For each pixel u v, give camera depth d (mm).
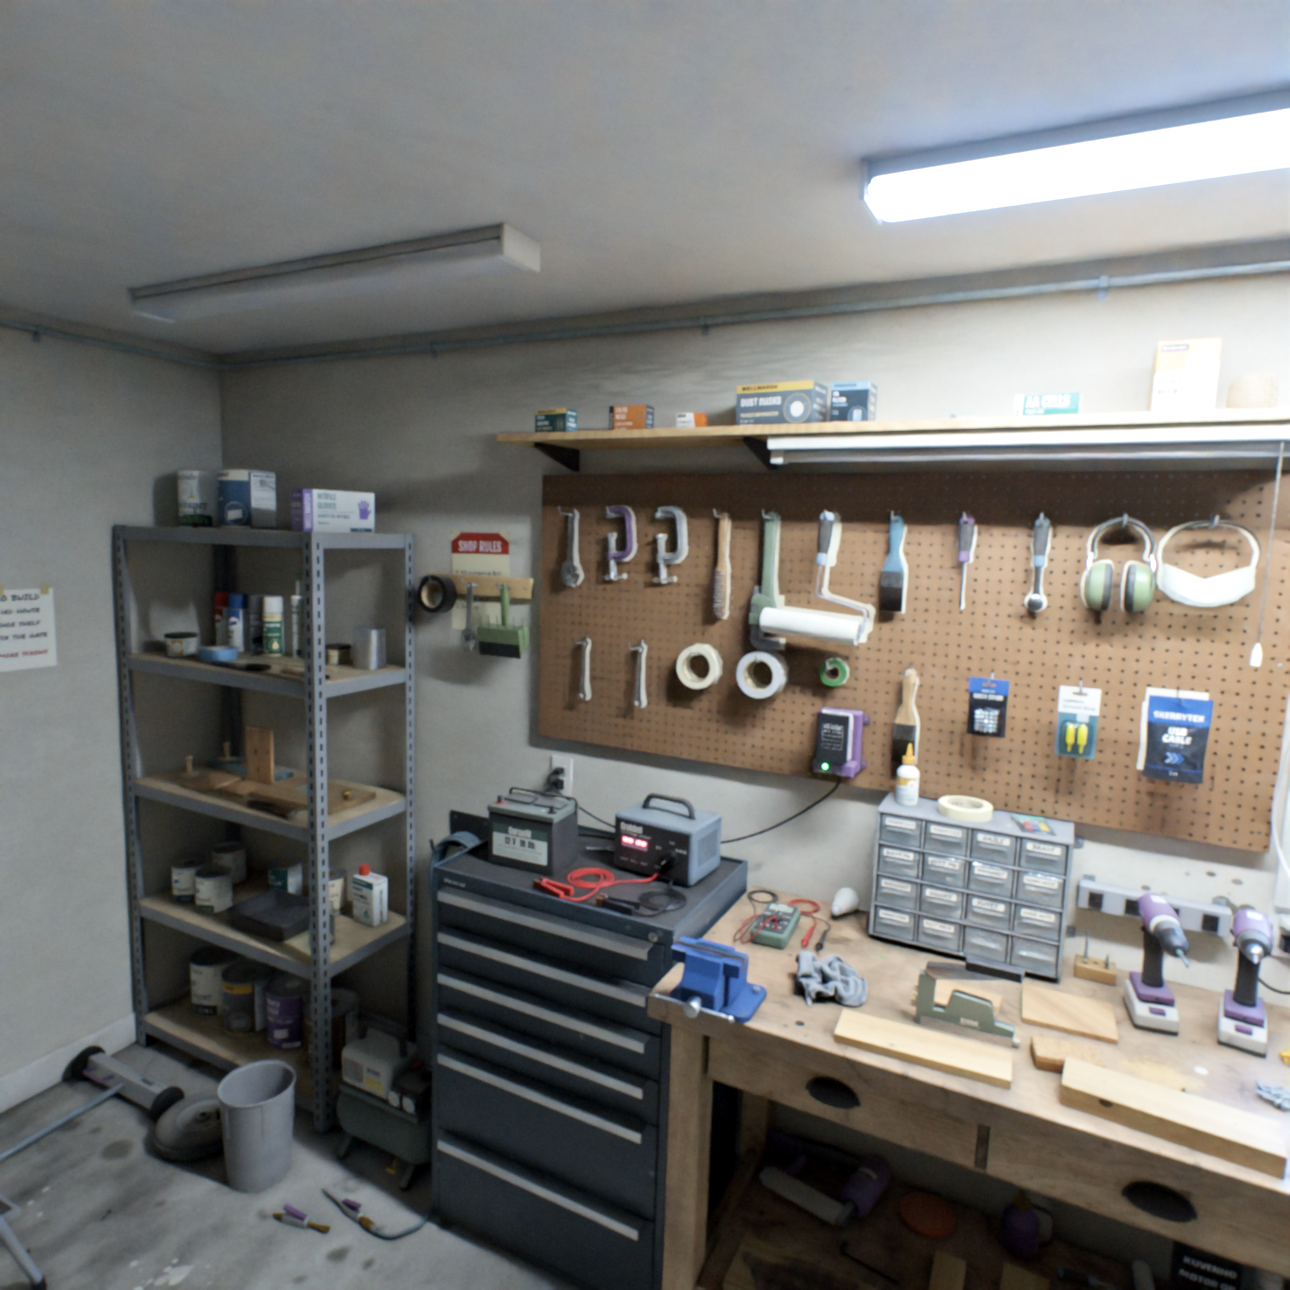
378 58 1076
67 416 2584
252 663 2586
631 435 2018
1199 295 1675
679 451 2224
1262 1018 1550
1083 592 1751
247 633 2925
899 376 1952
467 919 2086
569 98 1161
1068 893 1741
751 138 1262
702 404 2182
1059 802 1857
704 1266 1824
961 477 1886
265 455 2951
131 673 2794
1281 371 1627
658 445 2181
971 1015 1568
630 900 1937
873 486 1977
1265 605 1652
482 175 1422
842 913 2047
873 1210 1988
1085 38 989
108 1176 2337
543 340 2384
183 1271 2048
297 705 2997
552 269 1922
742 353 2120
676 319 2172
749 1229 1922
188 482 2725
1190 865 1775
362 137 1296
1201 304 1675
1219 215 1499
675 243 1727
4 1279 2013
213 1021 2906
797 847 2177
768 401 1941
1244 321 1646
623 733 2355
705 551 2189
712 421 2174
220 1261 2079
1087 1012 1651
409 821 2742
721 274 1922
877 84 1102
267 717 3076
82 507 2644
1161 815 1769
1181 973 1802
